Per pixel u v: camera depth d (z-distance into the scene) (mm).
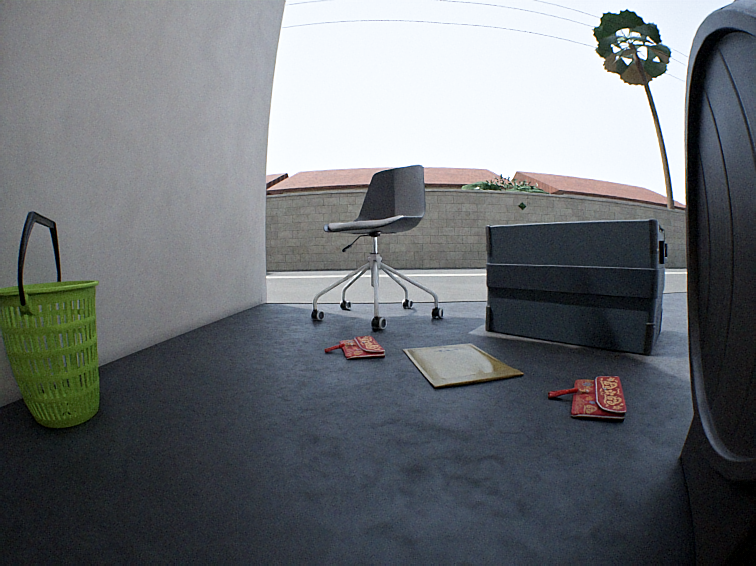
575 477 339
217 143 1487
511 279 1182
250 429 528
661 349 787
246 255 1943
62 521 163
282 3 2045
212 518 283
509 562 220
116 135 763
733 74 107
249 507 319
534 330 1113
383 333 1315
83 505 213
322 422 576
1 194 347
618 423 449
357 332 1338
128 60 706
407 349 1063
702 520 134
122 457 354
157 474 341
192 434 479
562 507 286
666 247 876
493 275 1248
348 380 801
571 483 329
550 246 1046
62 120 508
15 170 380
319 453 467
